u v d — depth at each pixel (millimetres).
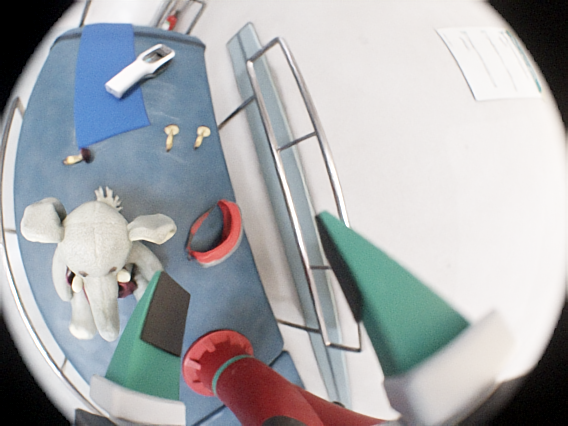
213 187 425
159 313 50
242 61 511
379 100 330
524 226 142
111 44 171
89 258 97
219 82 643
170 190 340
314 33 350
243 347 385
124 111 251
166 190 333
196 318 330
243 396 183
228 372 246
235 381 220
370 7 220
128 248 145
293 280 622
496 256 210
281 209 574
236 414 161
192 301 335
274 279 718
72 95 137
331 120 421
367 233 440
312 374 762
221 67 613
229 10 484
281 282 696
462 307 280
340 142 425
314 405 167
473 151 221
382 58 282
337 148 434
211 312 362
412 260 373
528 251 130
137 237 149
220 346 327
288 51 318
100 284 112
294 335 746
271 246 678
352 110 379
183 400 227
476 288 252
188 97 384
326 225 52
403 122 313
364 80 333
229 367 259
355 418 123
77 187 181
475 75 146
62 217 96
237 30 501
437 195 306
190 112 389
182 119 370
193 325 320
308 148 486
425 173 314
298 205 530
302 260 451
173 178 347
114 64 202
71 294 121
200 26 640
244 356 303
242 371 243
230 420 280
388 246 410
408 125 308
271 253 688
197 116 405
